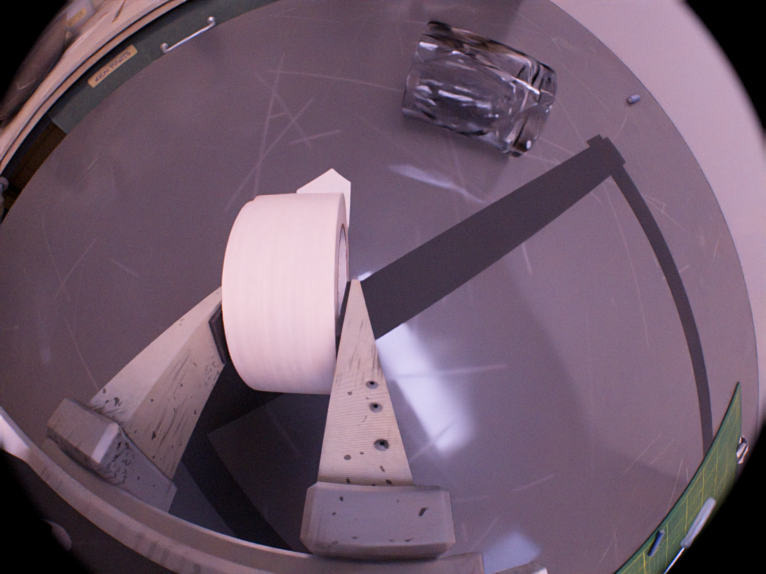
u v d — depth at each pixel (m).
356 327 0.081
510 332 0.175
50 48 0.144
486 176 0.198
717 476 0.132
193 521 0.133
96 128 0.201
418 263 0.181
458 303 0.177
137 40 0.250
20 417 0.121
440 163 0.198
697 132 0.218
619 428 0.161
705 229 0.214
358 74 0.215
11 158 0.182
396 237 0.184
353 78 0.214
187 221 0.181
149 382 0.051
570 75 0.242
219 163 0.191
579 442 0.159
